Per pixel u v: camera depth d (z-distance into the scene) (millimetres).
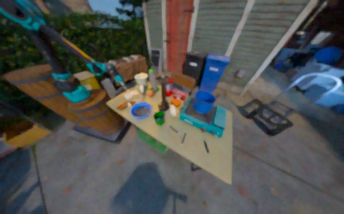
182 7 1722
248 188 814
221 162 438
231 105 1872
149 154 1051
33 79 567
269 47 1399
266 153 1089
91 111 725
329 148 1144
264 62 1538
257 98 2146
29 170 817
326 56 3958
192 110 638
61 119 1363
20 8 309
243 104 1920
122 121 1140
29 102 1251
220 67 1594
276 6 1115
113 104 753
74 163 908
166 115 685
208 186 829
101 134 1057
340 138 1280
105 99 816
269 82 3059
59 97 721
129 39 2377
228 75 2076
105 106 823
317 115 1724
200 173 916
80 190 746
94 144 1093
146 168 932
